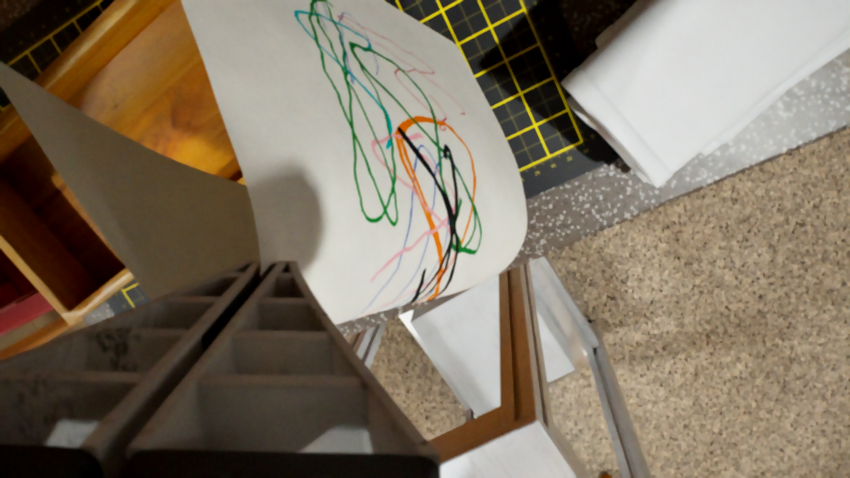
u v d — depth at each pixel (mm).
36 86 175
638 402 1500
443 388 1561
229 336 87
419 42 292
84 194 145
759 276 1353
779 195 1289
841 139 1235
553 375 1225
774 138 404
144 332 88
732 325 1400
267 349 88
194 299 102
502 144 311
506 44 405
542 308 1251
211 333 91
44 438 77
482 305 1194
